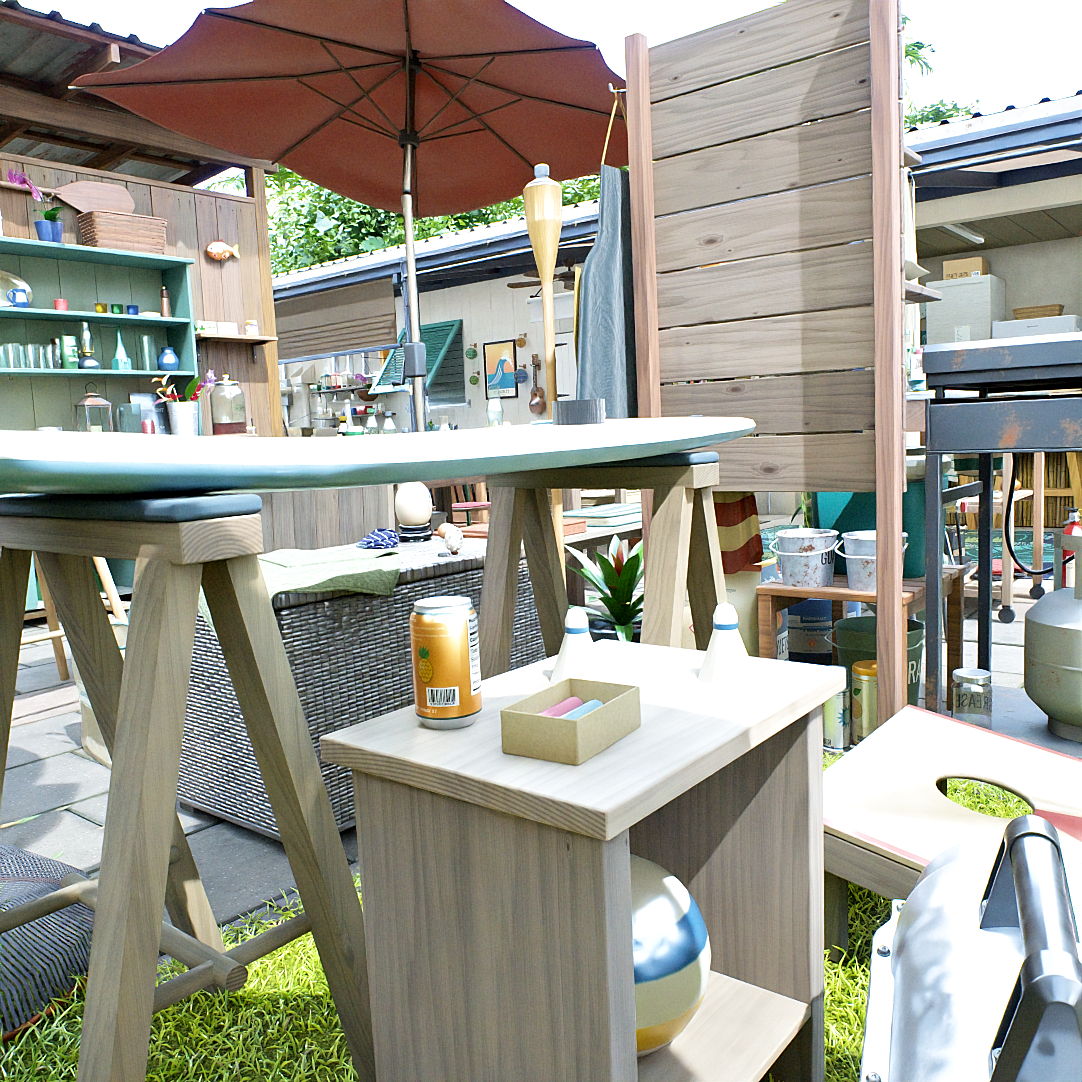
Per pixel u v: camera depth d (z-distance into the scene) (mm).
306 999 1357
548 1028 792
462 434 1228
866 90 2019
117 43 4537
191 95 3793
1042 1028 632
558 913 769
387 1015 929
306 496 3442
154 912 878
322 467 982
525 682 1074
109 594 2991
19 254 4689
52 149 5838
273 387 5950
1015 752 1681
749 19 2162
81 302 4964
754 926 1117
